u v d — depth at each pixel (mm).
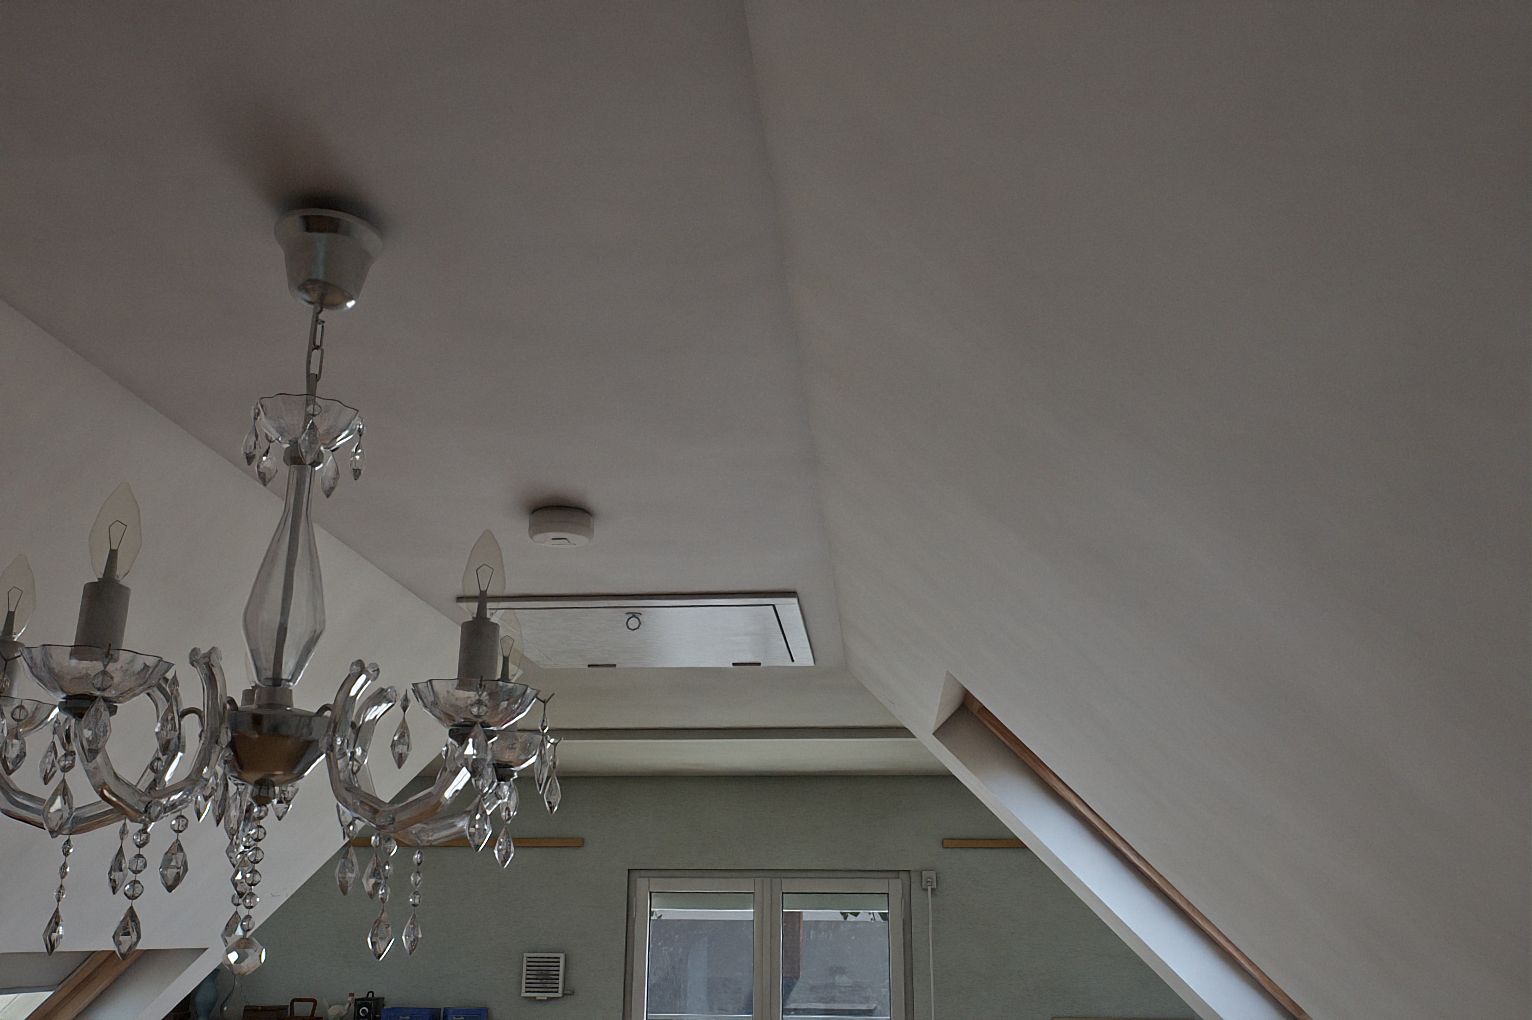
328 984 5543
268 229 1250
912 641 2311
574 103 1055
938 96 822
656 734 4350
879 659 2772
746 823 5584
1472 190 539
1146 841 2020
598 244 1272
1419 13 495
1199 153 661
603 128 1088
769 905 5475
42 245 1283
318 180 1167
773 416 1695
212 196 1194
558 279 1342
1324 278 657
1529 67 475
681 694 3704
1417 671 895
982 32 732
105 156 1133
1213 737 1363
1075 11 654
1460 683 861
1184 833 1784
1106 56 661
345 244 1194
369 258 1223
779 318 1423
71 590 1817
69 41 986
